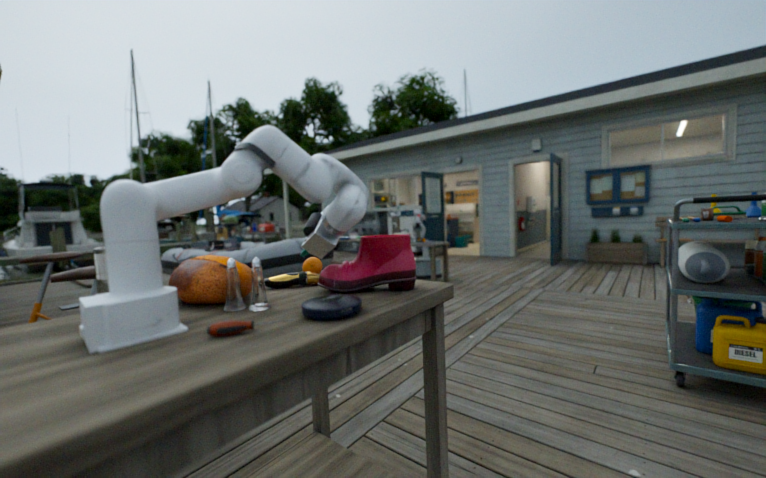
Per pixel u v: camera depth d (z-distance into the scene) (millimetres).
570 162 6739
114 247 573
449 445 1526
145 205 593
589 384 2001
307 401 1947
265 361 481
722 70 4908
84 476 358
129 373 454
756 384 1669
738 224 1662
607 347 2513
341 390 2055
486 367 2281
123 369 468
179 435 430
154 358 502
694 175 5610
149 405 372
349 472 1075
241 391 452
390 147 8810
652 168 5958
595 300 3792
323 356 565
